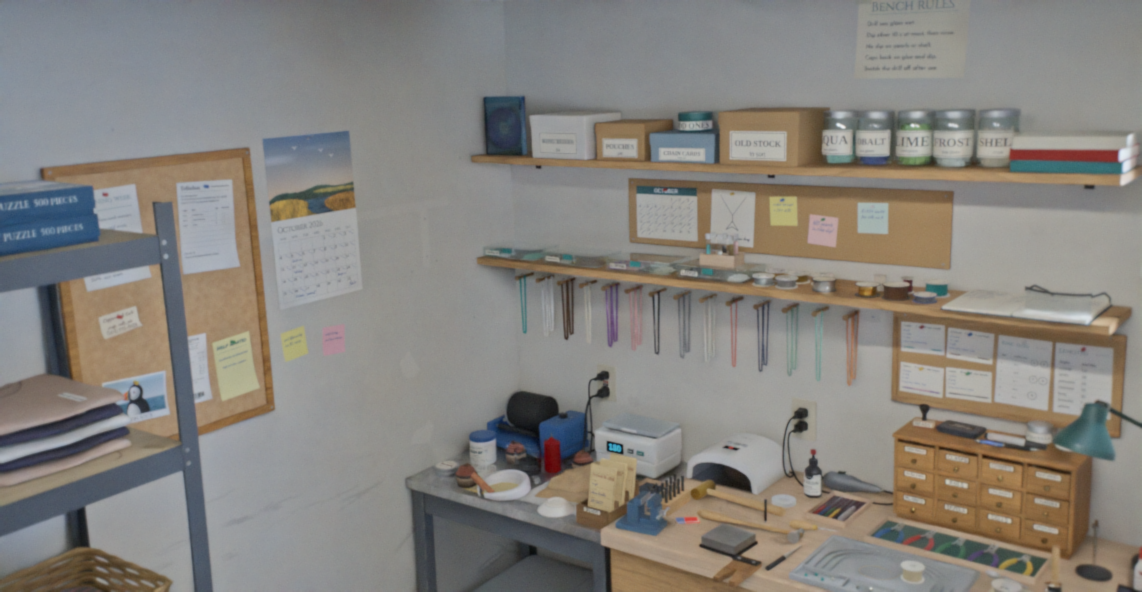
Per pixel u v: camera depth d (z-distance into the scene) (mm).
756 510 2842
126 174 2475
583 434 3425
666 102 3127
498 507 3062
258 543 2880
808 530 2720
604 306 3395
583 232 3390
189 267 2618
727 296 3108
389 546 3260
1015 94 2576
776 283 2886
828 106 2844
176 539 2686
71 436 2039
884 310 2858
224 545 2797
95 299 2448
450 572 3488
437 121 3235
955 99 2656
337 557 3102
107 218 2450
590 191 3344
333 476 3057
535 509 3015
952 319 2742
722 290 2900
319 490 3023
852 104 2806
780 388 3081
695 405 3262
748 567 2505
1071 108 2514
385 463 3210
